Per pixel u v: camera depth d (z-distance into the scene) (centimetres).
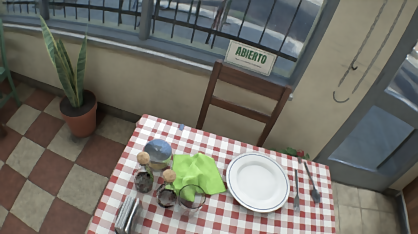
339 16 93.8
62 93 171.6
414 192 156.0
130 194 64.2
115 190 63.7
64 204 117.6
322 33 102.5
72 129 146.1
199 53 132.9
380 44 96.0
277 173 80.6
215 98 114.1
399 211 170.7
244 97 142.1
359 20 91.5
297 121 146.6
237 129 162.3
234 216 67.5
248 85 106.1
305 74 121.9
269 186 77.1
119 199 62.1
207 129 168.1
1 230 84.9
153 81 146.7
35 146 136.6
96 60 142.2
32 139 139.3
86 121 144.3
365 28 93.2
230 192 73.2
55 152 139.7
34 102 162.9
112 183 64.9
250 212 69.5
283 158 88.6
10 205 99.6
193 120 164.5
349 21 93.8
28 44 139.9
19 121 144.9
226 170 78.9
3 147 124.0
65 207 116.5
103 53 137.2
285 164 86.7
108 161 149.1
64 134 152.3
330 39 103.8
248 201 70.2
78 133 149.7
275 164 83.0
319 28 104.4
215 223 64.6
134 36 132.0
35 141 139.2
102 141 158.6
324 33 102.2
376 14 85.7
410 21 79.3
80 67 116.2
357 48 102.3
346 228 151.4
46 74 160.7
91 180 135.5
